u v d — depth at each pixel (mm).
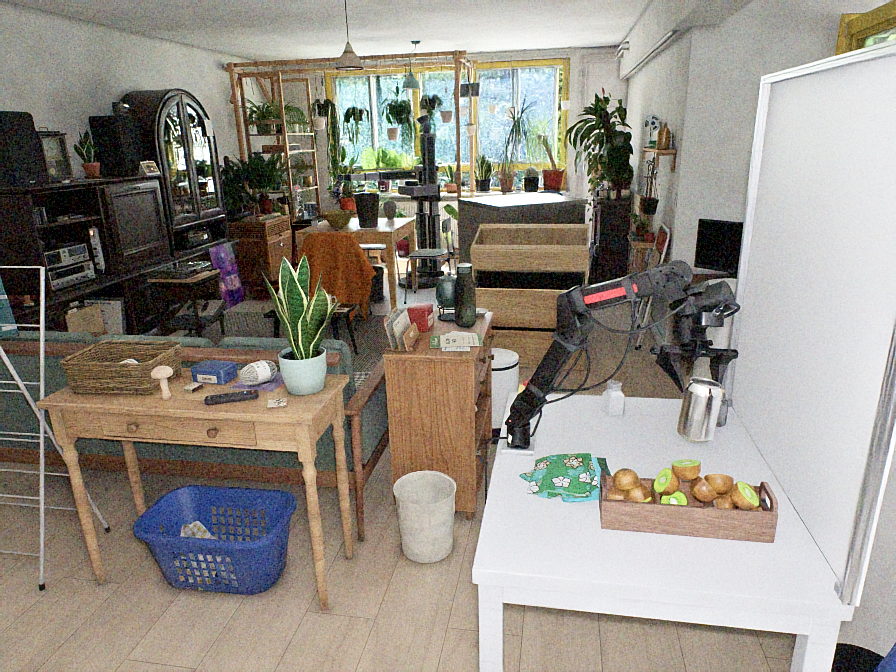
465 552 2384
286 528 2258
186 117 5519
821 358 1205
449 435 2443
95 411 1987
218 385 2110
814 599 1062
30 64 4387
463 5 4730
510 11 5019
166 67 5886
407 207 8144
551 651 1918
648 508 1232
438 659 1901
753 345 1623
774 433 1449
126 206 4762
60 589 2251
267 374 2090
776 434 1436
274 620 2075
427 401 2414
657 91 5044
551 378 1465
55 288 4164
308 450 1907
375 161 8083
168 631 2042
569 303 1374
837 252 1149
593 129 6264
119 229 4685
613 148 5838
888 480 1403
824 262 1204
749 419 1638
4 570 2361
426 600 2144
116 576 2310
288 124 7802
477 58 7540
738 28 3686
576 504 1352
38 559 2418
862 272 1052
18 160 3912
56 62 4611
